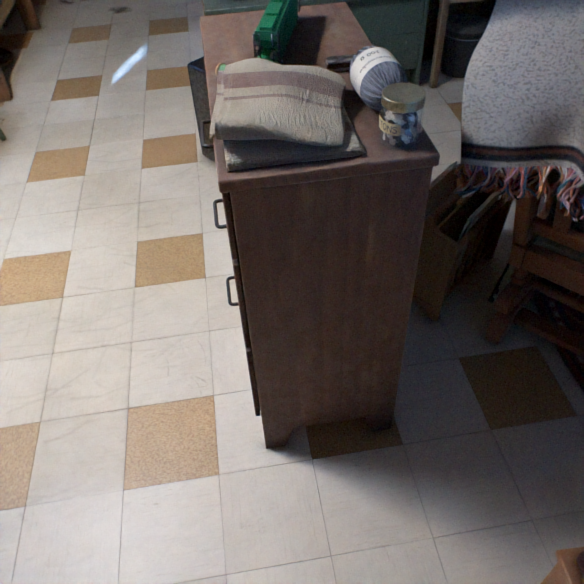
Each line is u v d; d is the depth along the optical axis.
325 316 1.105
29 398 1.555
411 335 1.652
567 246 1.334
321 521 1.286
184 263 1.911
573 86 0.874
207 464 1.396
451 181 1.670
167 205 2.141
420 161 0.871
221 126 0.827
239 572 1.219
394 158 0.866
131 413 1.508
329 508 1.306
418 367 1.572
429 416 1.463
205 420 1.483
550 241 1.415
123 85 2.853
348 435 1.435
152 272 1.887
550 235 1.340
